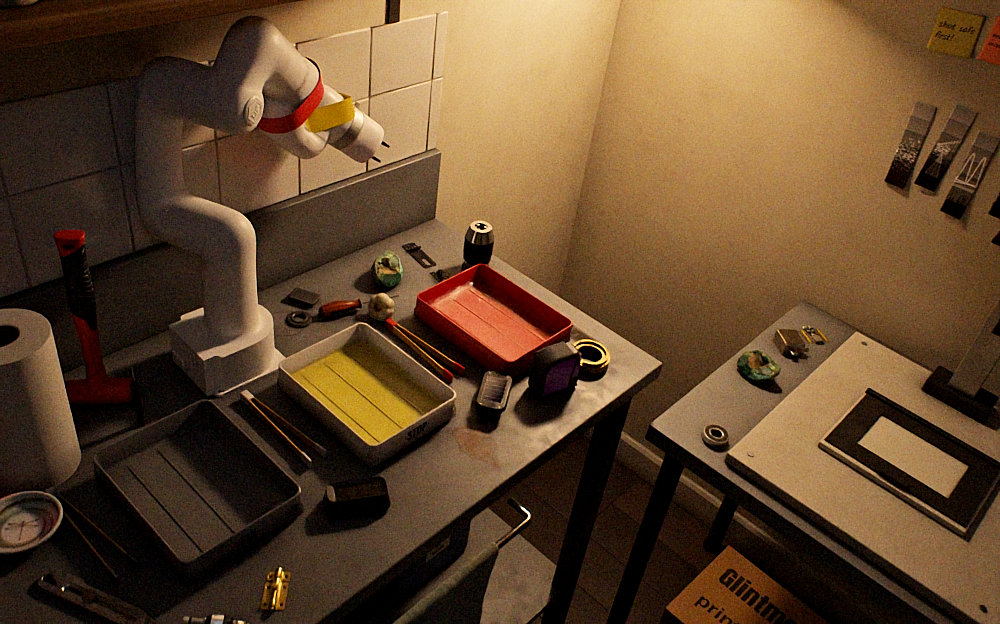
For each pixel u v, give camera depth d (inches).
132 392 50.75
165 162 48.02
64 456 45.24
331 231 63.17
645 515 66.70
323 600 42.20
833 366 67.37
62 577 41.22
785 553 88.21
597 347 59.33
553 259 92.51
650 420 95.11
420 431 50.89
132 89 46.95
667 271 85.48
